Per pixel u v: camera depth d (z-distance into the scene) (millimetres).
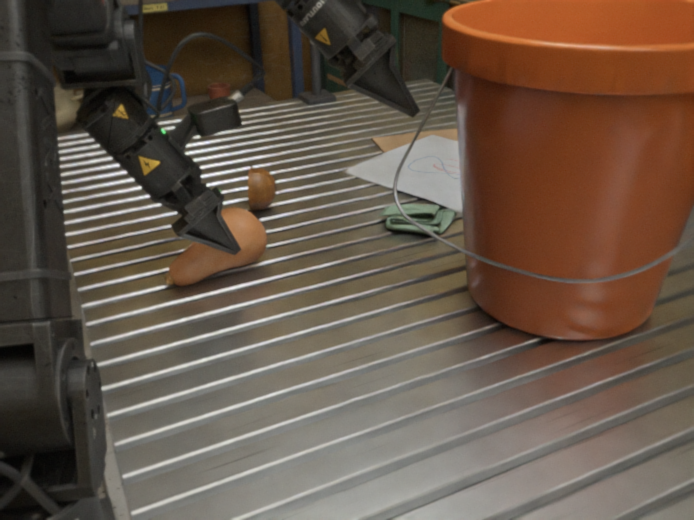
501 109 545
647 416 548
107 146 664
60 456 381
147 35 2196
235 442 537
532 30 700
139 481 500
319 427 546
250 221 749
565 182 545
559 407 577
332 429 543
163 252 815
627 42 687
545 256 590
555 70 491
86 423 356
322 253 803
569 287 600
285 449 525
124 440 538
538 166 548
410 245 821
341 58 659
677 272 757
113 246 832
